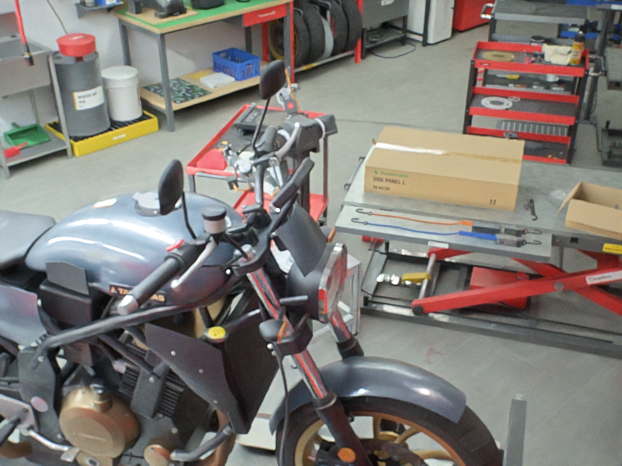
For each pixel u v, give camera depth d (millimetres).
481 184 3728
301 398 1860
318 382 1728
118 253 1667
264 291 1625
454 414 1761
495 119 6550
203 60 7076
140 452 2048
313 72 7562
